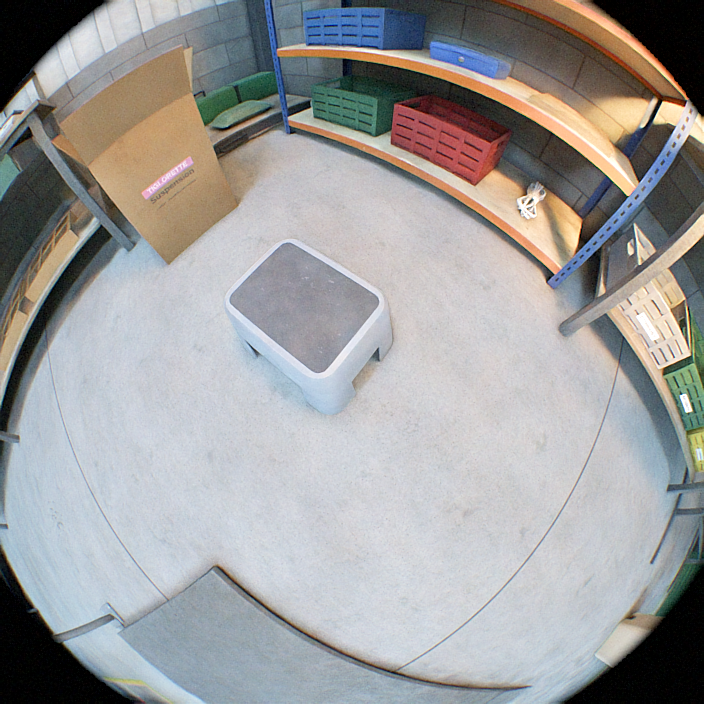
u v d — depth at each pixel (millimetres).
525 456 585
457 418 631
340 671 315
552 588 402
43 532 360
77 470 539
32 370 666
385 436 621
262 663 315
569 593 370
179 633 324
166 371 677
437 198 895
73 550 389
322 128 943
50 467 517
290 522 547
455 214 866
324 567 503
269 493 572
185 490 563
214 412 640
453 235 829
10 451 476
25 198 431
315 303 495
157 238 696
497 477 572
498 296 749
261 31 753
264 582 479
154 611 347
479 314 727
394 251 801
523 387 651
